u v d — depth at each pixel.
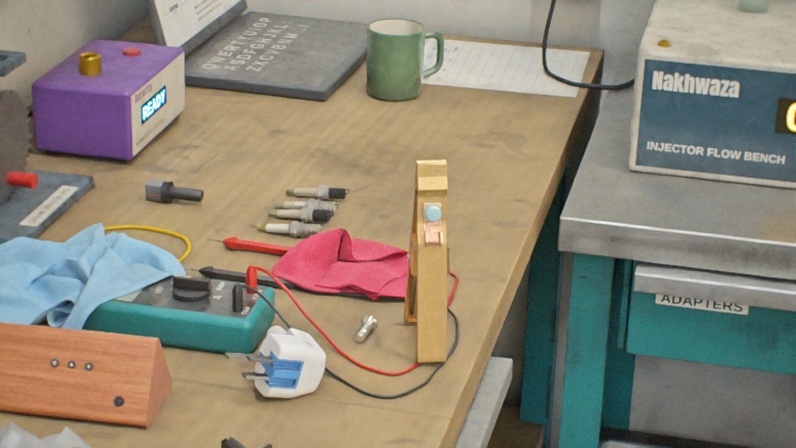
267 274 1.719
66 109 2.113
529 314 2.762
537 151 2.216
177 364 1.652
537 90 2.439
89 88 2.099
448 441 1.573
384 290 1.790
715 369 2.809
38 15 2.347
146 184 2.012
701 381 2.823
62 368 1.547
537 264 2.725
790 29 2.197
